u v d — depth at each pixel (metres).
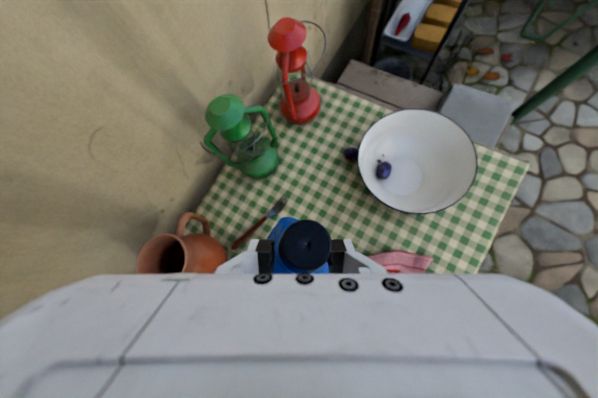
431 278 0.096
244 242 0.596
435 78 1.446
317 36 0.838
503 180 0.548
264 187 0.623
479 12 1.507
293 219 0.180
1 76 0.277
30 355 0.067
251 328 0.073
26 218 0.361
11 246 0.364
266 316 0.078
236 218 0.614
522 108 0.850
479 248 0.522
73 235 0.431
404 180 0.575
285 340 0.069
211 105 0.413
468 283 0.093
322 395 0.058
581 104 1.304
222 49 0.511
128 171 0.458
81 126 0.361
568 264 1.145
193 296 0.086
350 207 0.581
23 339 0.070
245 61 0.587
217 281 0.094
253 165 0.590
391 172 0.583
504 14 1.485
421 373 0.063
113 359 0.066
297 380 0.061
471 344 0.069
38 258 0.403
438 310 0.080
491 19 1.483
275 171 0.629
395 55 1.517
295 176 0.619
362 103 0.641
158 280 0.094
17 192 0.338
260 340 0.069
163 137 0.488
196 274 0.099
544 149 1.271
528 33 1.404
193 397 0.058
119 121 0.401
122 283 0.093
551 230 1.181
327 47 0.949
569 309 0.082
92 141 0.382
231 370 0.064
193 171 0.616
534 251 1.174
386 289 0.089
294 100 0.587
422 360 0.066
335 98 0.655
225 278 0.096
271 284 0.092
